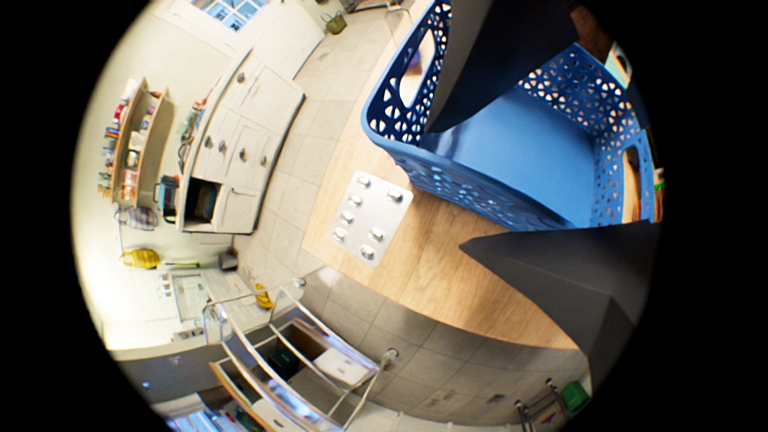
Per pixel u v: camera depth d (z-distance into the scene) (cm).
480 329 13.3
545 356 44.9
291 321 104.2
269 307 139.0
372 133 8.0
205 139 83.4
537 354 50.1
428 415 69.6
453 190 10.8
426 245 17.1
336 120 136.8
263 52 121.3
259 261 157.2
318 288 125.4
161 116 59.9
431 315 15.8
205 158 88.9
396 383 90.1
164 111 60.8
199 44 54.5
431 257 16.8
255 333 113.6
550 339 8.3
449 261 16.0
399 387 88.3
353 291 114.2
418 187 17.8
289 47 143.7
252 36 96.9
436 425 58.7
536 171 12.4
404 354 93.5
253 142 124.5
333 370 87.0
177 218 79.5
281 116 138.9
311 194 136.8
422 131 17.3
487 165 14.9
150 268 69.4
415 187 18.3
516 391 44.1
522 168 13.2
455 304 15.0
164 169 81.4
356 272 19.7
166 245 93.7
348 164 21.7
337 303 117.8
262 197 161.5
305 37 151.9
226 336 62.9
